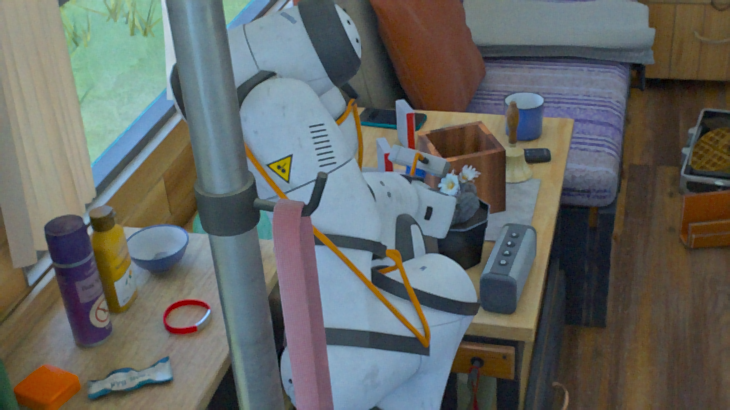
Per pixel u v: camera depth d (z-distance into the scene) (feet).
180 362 4.519
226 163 2.009
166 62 5.992
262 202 2.083
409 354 3.469
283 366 3.420
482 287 5.404
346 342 3.334
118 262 4.749
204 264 5.170
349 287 3.377
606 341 8.194
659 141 10.941
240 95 3.421
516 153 6.569
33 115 4.562
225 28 1.905
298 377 2.261
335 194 3.378
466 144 6.454
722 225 9.078
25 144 4.548
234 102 1.972
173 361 4.529
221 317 4.779
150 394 4.352
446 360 3.661
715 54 11.498
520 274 5.427
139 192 5.861
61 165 4.832
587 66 9.157
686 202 9.180
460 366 5.554
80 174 5.011
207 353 4.559
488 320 5.418
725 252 9.121
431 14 8.031
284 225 2.055
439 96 7.916
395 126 7.373
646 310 8.496
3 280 4.654
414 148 7.086
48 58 4.574
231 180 2.032
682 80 12.171
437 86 7.896
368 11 7.791
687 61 11.624
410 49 7.740
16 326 4.685
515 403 5.672
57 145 4.763
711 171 9.921
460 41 8.342
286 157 3.343
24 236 4.602
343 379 3.308
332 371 3.301
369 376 3.354
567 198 7.755
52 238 4.362
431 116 7.527
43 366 4.463
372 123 7.434
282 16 3.612
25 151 4.568
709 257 9.073
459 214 5.672
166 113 6.265
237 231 2.081
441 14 8.148
